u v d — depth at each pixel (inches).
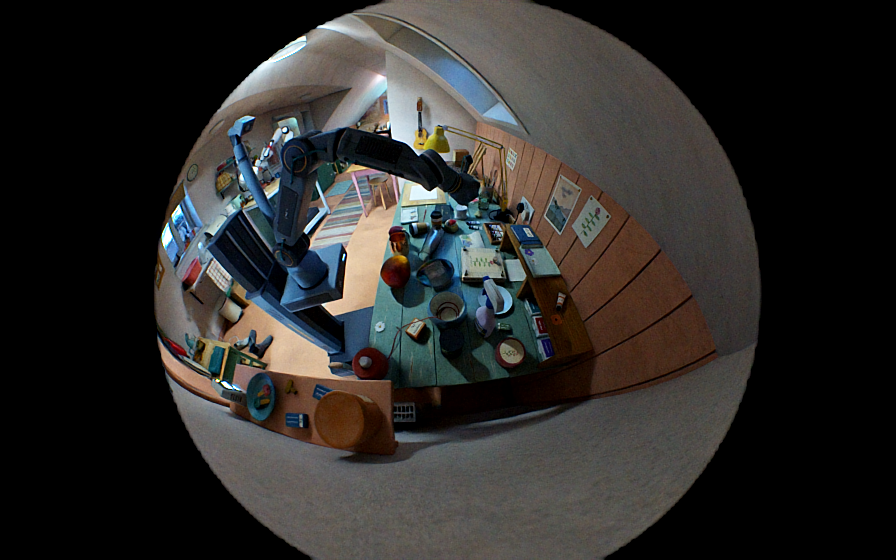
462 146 68.10
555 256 26.30
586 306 20.20
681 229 5.99
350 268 71.78
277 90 22.49
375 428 8.78
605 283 16.84
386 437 9.28
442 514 2.81
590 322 19.52
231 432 3.38
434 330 25.12
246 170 11.43
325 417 7.23
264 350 46.17
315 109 84.61
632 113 3.95
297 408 9.29
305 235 20.67
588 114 7.49
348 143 10.40
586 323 20.26
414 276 30.55
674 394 5.24
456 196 17.89
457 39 7.79
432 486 4.69
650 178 6.53
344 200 109.62
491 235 37.21
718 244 2.97
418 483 4.93
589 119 7.90
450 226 36.78
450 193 17.42
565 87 6.71
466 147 68.62
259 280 18.27
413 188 50.44
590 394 18.41
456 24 4.71
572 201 20.30
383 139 11.10
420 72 38.26
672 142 2.88
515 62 7.61
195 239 25.44
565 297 21.84
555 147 18.33
